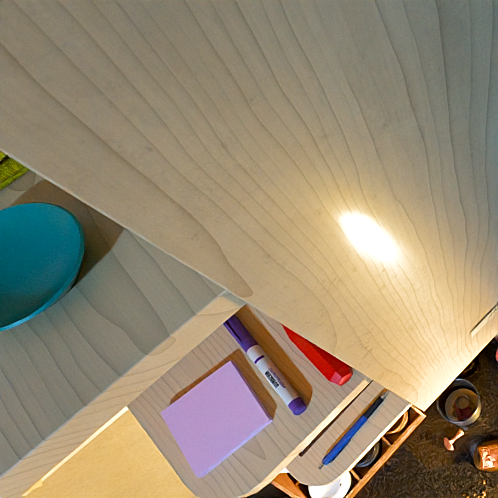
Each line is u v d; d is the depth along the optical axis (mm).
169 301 203
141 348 195
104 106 105
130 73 105
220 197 146
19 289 203
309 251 200
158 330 198
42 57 92
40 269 207
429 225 273
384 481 1087
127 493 774
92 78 100
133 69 105
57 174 107
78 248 203
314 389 420
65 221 209
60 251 210
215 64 118
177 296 204
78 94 100
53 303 197
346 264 230
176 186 132
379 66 161
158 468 797
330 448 604
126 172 119
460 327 487
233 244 163
